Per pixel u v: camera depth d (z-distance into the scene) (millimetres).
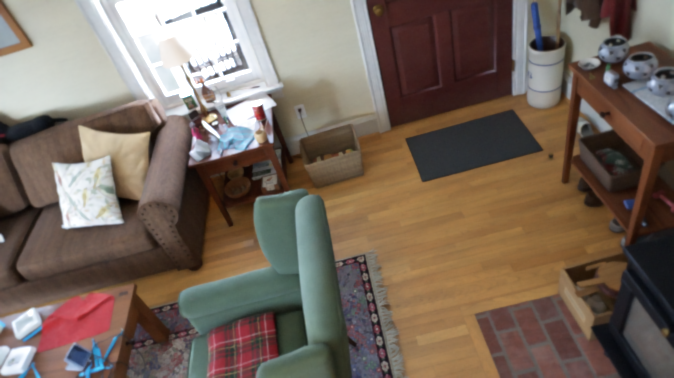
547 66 3185
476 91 3561
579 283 2096
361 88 3433
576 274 2297
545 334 2260
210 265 3130
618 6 2484
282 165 3424
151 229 2793
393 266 2758
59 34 2949
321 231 1596
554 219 2712
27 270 2909
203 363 2065
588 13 2632
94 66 3107
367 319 2546
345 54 3247
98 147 2920
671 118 1901
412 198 3107
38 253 2918
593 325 2094
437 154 3343
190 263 3025
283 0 2964
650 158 1953
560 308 2332
